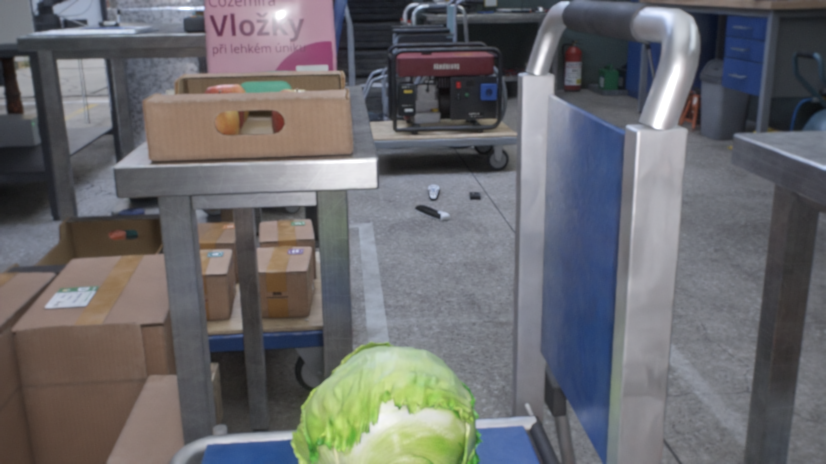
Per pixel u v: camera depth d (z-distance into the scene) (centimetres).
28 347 138.8
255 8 147.7
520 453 90.1
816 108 521.1
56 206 364.7
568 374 86.4
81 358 140.2
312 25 150.2
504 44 781.4
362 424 73.3
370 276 290.9
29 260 313.6
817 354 225.5
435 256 311.6
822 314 252.4
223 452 91.0
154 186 99.7
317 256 247.5
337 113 101.5
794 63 386.1
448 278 288.0
